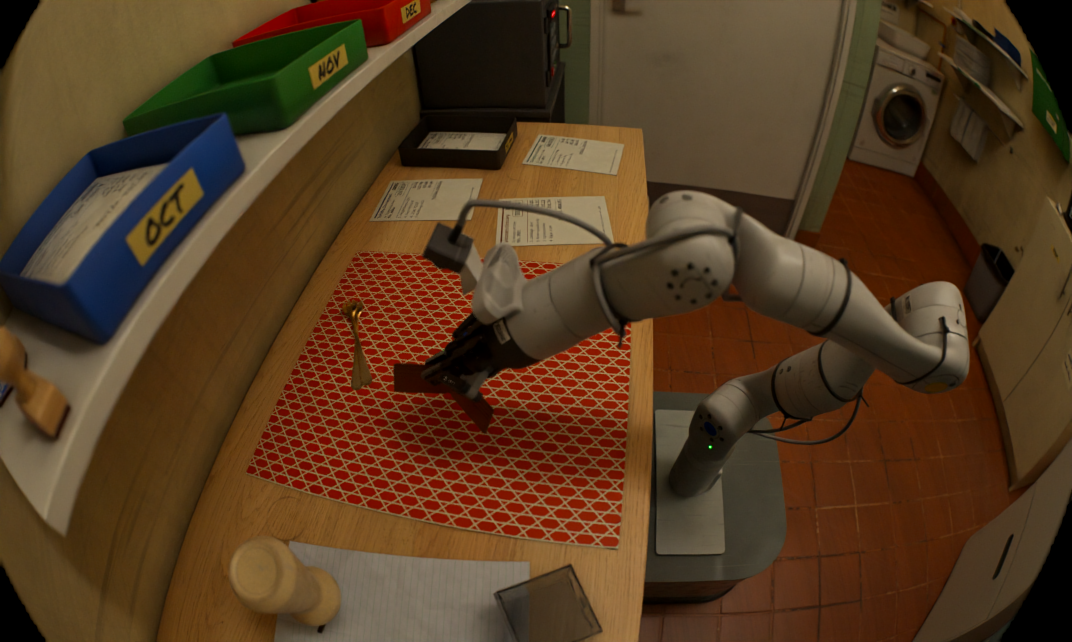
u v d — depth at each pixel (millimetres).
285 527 516
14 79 147
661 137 1712
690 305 356
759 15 1257
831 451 1277
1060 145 625
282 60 463
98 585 307
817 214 1759
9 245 222
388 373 669
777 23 1258
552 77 1225
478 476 561
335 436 603
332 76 395
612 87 1597
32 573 185
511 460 574
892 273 1792
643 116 1661
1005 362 1176
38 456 145
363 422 617
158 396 472
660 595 984
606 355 673
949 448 1188
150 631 374
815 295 341
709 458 793
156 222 226
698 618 1006
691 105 1585
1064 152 608
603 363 664
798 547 1093
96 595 296
